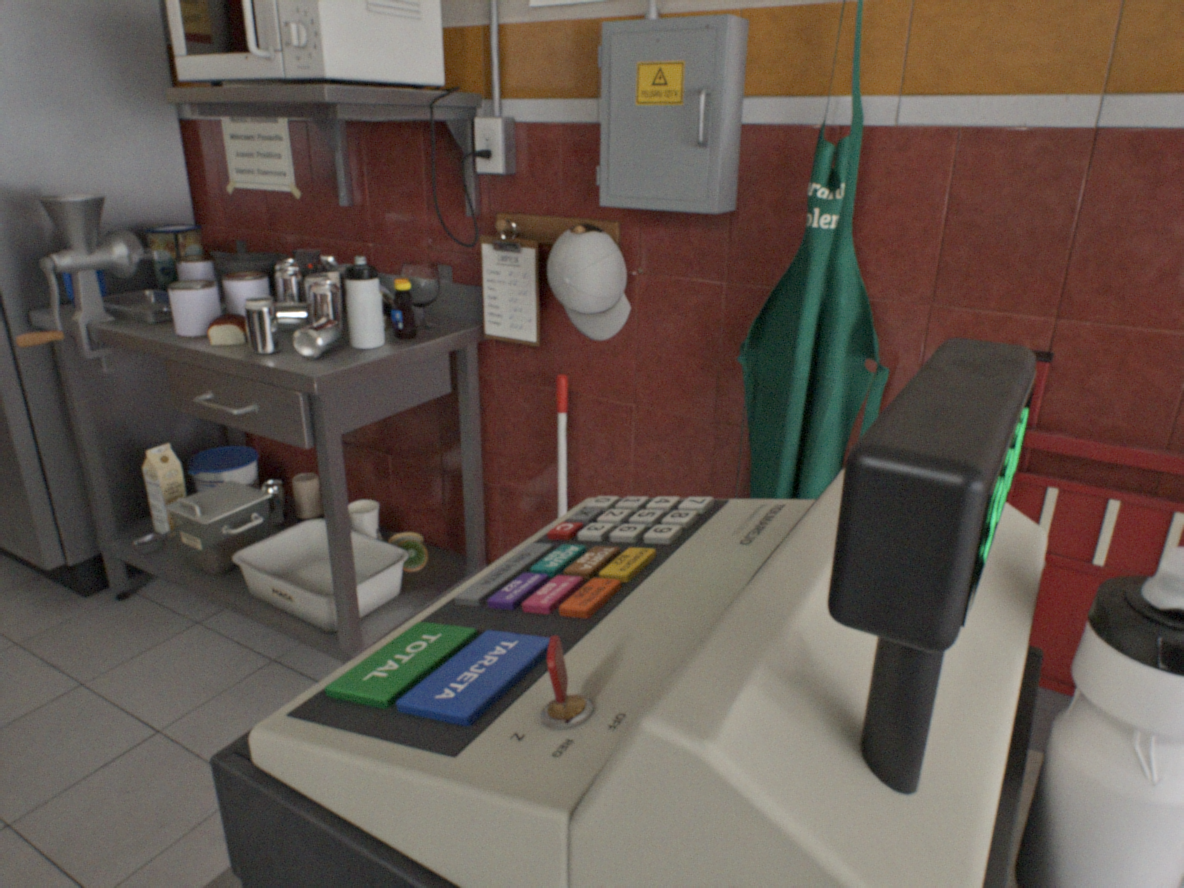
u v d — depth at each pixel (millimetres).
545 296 1939
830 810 270
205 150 2420
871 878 257
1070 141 1312
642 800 290
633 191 1631
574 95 1742
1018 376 267
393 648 474
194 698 2041
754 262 1647
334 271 2039
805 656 324
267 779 432
